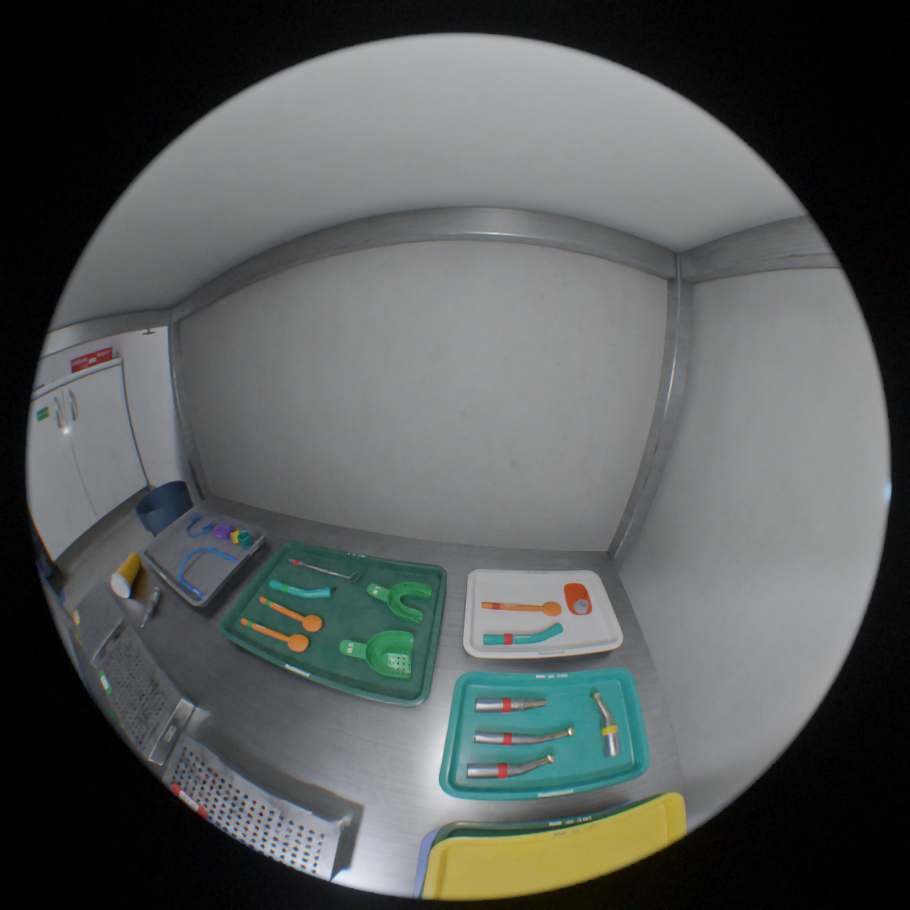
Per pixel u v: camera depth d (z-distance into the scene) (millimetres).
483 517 533
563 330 368
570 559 467
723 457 265
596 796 87
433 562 458
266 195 132
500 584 410
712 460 291
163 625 186
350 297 377
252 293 372
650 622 376
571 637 305
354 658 266
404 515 555
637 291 313
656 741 126
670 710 209
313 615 309
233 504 551
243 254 255
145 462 693
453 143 113
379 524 575
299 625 294
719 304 222
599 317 348
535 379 409
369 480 528
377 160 131
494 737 173
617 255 244
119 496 534
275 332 410
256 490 594
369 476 524
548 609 348
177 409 431
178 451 598
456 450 478
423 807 98
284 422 495
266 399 476
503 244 317
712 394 285
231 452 554
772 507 159
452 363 414
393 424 471
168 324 319
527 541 548
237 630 249
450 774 134
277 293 374
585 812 71
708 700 147
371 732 178
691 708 169
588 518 507
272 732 138
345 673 243
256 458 548
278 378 453
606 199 164
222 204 105
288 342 419
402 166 148
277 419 494
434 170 160
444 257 337
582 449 448
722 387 259
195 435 552
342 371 437
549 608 349
